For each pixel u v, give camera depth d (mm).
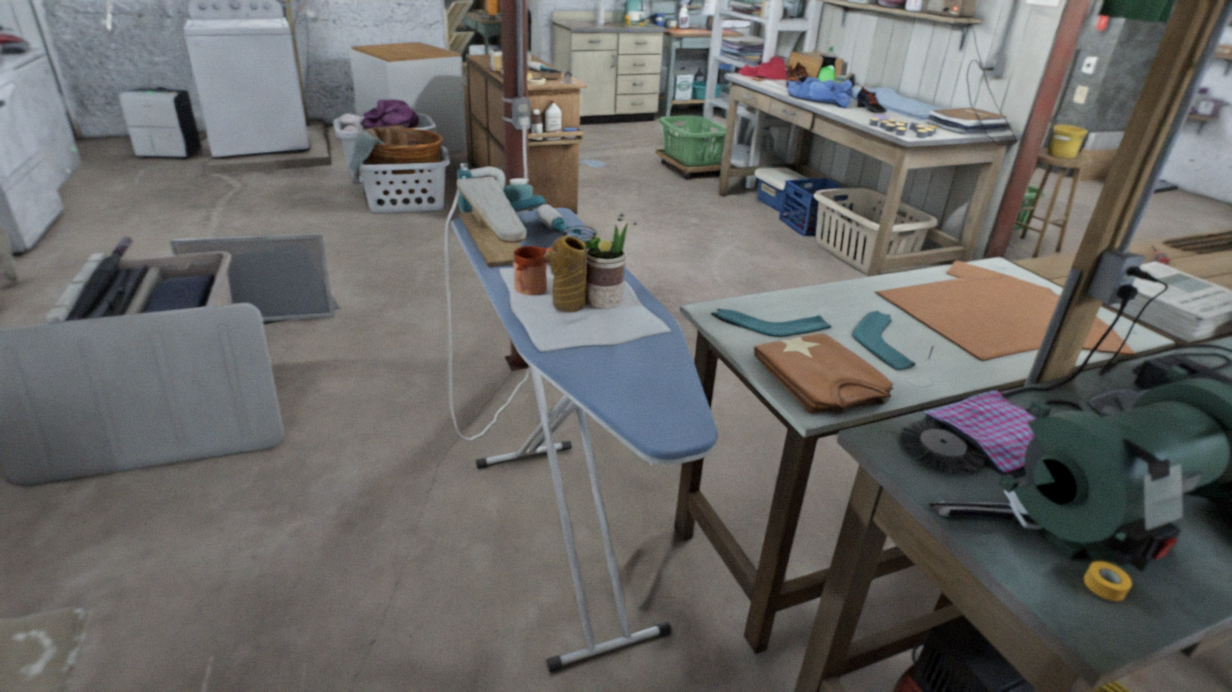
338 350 3136
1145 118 1276
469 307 3540
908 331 1839
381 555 2131
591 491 2418
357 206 4726
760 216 4874
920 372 1665
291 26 5827
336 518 2254
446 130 5826
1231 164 5565
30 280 3602
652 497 2405
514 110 2498
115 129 5940
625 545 2211
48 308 3356
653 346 1523
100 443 2339
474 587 2044
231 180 5098
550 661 1811
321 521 2240
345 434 2626
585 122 6955
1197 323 1871
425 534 2213
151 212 4492
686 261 4148
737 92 4771
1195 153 5782
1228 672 1898
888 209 3647
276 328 3281
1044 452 1055
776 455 2628
